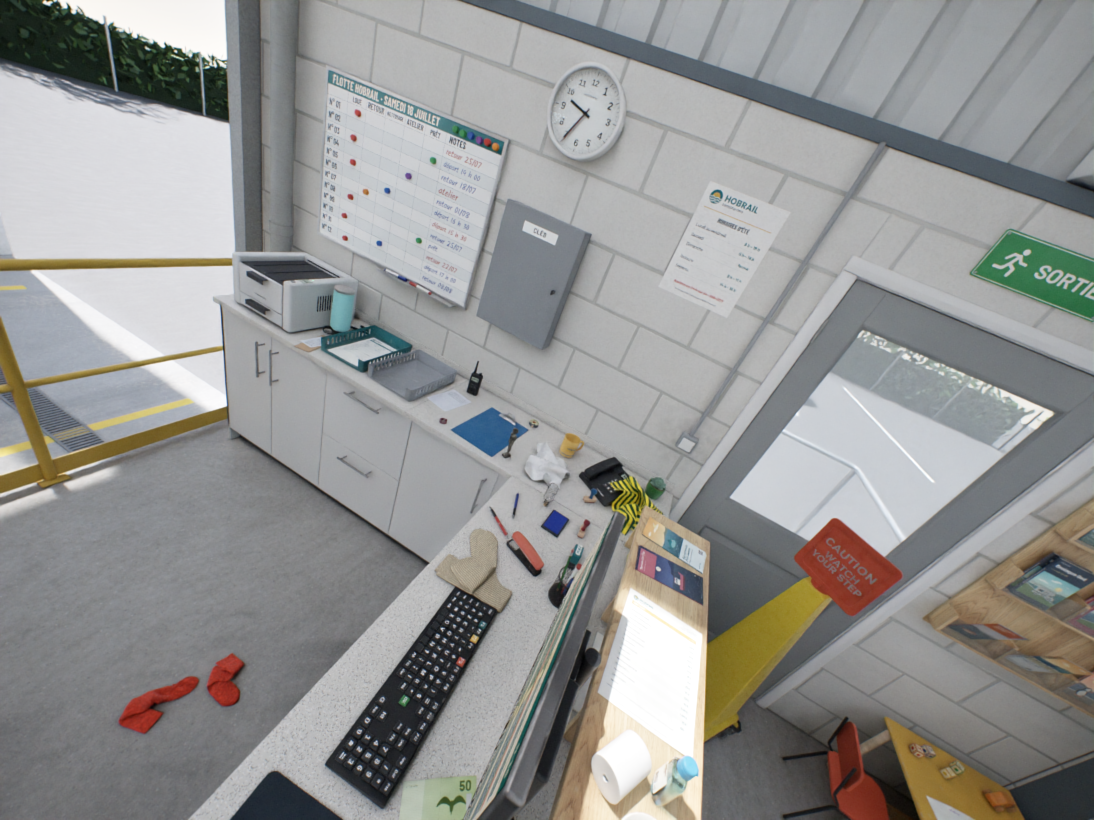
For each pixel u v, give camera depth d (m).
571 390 1.896
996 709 1.664
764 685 2.077
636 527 1.411
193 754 1.269
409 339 2.140
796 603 1.493
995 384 1.304
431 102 1.669
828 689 1.937
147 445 2.118
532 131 1.560
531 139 1.572
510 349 1.945
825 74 1.235
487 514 1.351
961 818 1.517
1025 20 1.058
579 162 1.535
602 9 1.385
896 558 1.605
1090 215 1.091
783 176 1.317
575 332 1.786
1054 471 1.317
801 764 1.936
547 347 1.865
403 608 0.991
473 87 1.585
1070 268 1.140
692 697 0.855
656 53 1.325
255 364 1.997
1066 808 1.564
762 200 1.361
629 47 1.347
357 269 2.128
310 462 2.115
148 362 1.914
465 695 0.881
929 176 1.187
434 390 1.886
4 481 1.666
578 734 0.721
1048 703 1.578
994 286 1.217
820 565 1.478
